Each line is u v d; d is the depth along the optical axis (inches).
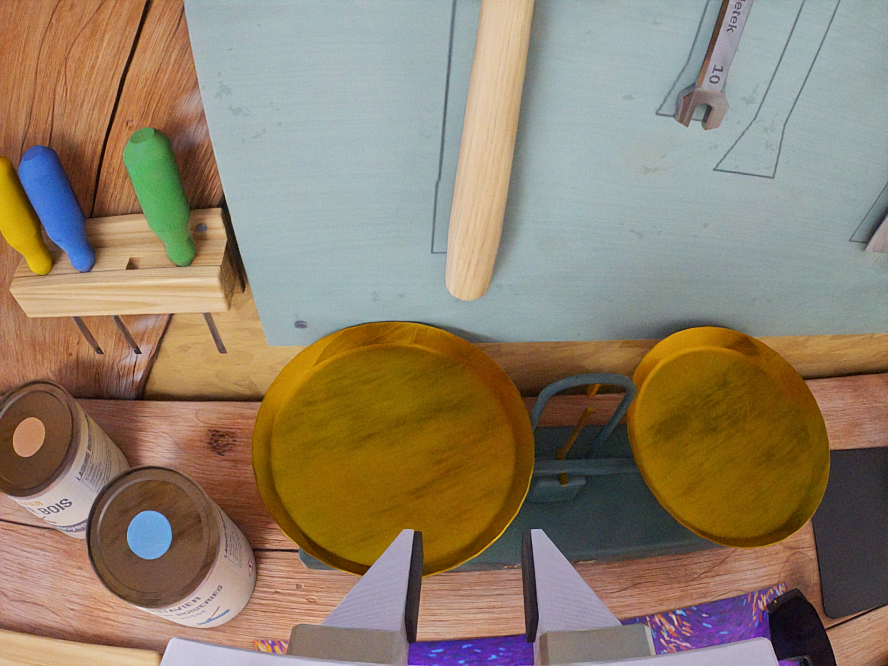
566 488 16.93
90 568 16.98
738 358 17.48
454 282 12.96
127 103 10.74
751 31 9.29
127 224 13.23
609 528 17.62
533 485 17.01
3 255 13.97
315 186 12.38
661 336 18.37
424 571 12.90
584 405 22.39
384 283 15.31
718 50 9.36
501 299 16.21
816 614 15.87
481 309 16.54
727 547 19.22
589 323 17.47
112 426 20.25
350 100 10.62
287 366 15.58
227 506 19.06
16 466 14.37
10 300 15.70
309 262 14.41
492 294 16.00
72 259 12.58
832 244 14.80
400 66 10.07
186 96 10.93
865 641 16.54
